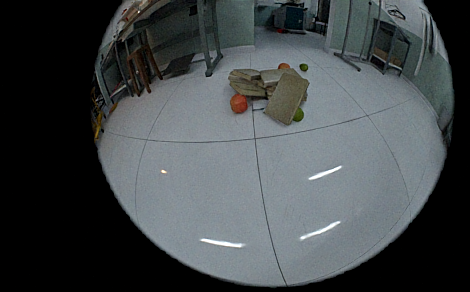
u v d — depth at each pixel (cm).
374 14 90.5
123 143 22.3
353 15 98.2
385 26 84.1
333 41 125.8
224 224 17.2
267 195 25.9
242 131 43.1
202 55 110.2
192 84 70.2
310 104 55.9
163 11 38.2
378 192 19.6
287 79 46.0
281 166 33.1
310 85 69.6
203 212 18.6
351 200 21.3
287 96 44.4
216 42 95.1
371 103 58.1
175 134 38.4
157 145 31.9
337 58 125.3
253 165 33.1
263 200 24.7
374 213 13.7
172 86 69.8
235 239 13.8
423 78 67.6
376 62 155.5
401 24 80.3
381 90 73.3
